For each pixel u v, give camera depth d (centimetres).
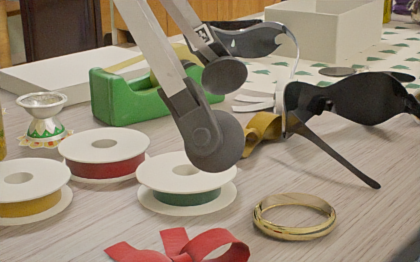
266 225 48.7
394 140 66.4
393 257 46.6
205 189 51.9
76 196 55.9
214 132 39.1
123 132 64.0
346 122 71.6
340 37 93.2
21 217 52.2
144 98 71.9
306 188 56.5
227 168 40.7
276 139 67.3
